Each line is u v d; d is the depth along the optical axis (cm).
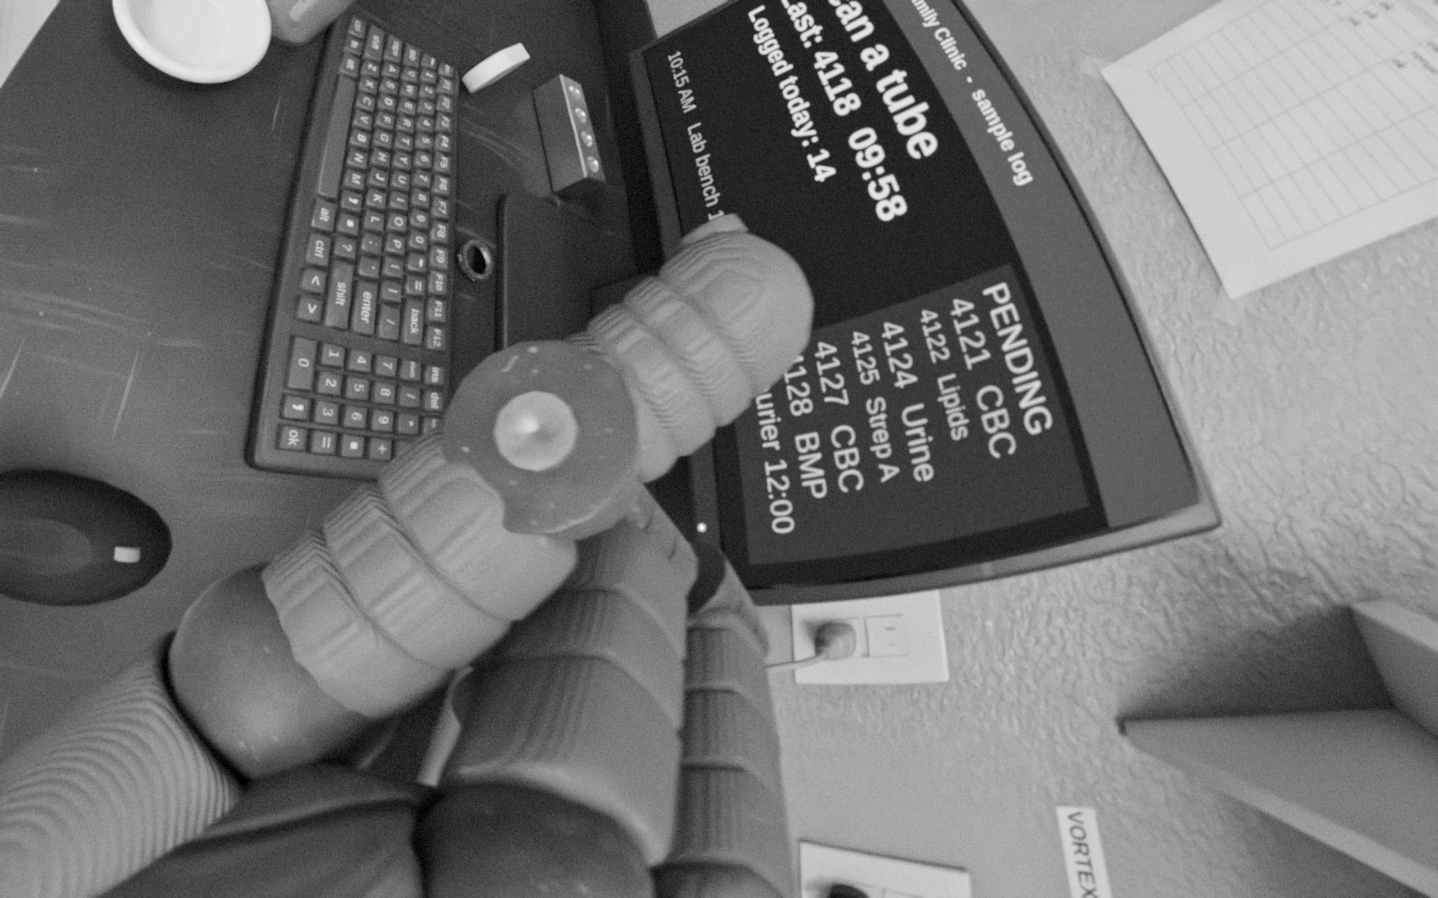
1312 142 14.5
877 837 15.4
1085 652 14.4
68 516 17.1
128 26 31.0
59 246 25.4
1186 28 24.3
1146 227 23.7
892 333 26.5
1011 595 20.1
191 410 25.9
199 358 27.7
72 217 26.6
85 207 27.4
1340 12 13.8
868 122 34.1
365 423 29.9
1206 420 15.5
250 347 30.0
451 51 57.7
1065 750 11.7
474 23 63.3
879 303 28.0
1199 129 21.9
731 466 29.4
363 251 36.5
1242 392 14.3
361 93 43.3
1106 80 29.6
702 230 5.2
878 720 21.1
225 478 25.1
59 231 25.8
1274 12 18.1
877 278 28.9
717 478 29.6
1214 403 15.5
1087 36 32.0
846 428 25.7
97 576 16.4
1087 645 14.6
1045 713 13.9
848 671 24.9
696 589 5.1
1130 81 27.7
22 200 25.1
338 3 49.6
